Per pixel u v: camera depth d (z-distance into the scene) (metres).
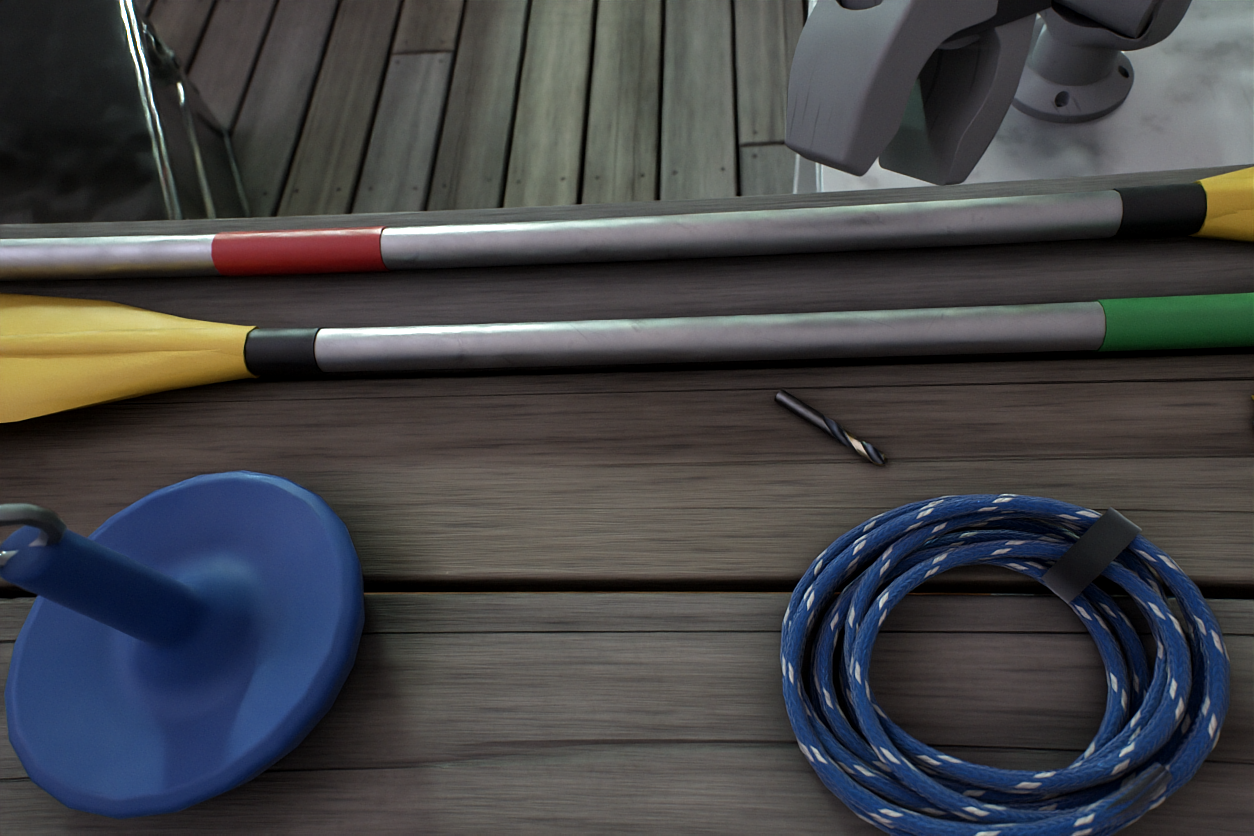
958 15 0.407
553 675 0.498
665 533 0.535
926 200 0.647
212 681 0.478
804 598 0.479
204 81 1.858
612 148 1.640
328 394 0.614
